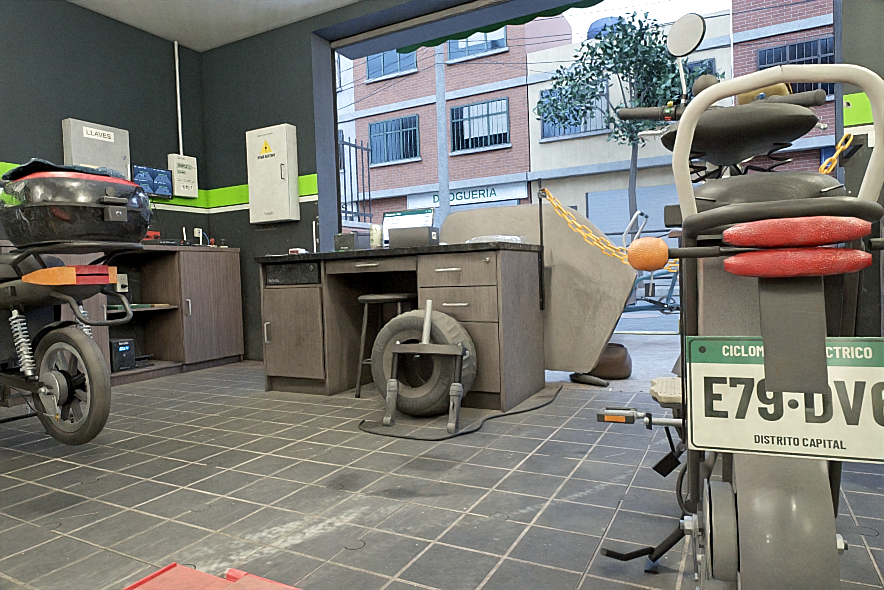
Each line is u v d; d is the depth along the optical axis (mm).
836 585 514
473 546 1227
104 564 1203
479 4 3528
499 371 2400
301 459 1873
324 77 4009
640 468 1668
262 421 2402
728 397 501
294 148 3973
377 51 4298
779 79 517
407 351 2237
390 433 2143
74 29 3564
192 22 3892
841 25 2506
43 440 2215
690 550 1173
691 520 762
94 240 1838
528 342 2669
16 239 1824
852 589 1009
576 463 1733
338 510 1445
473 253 2430
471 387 2465
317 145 3931
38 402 2072
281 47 4016
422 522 1357
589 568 1119
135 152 3919
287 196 3916
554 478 1614
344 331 2986
